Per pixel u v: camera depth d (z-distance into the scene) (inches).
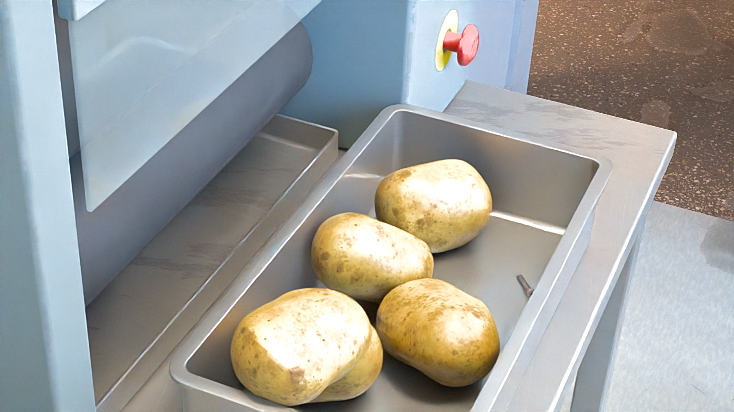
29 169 26.71
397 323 36.40
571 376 38.46
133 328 38.45
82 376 31.27
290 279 38.26
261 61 41.14
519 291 40.69
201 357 33.53
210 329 33.74
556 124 49.61
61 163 27.76
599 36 122.99
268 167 45.99
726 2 130.54
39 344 29.54
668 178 102.91
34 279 28.37
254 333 31.40
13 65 25.24
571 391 81.82
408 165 44.75
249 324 31.73
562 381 37.57
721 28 125.59
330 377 31.69
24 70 25.54
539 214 43.57
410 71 44.42
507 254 42.28
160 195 36.17
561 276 39.15
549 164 42.34
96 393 36.09
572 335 39.28
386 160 44.04
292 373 30.96
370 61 44.69
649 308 89.12
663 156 48.05
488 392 32.24
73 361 30.64
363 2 43.53
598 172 40.87
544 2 128.61
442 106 49.31
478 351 35.38
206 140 38.18
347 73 45.36
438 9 45.39
